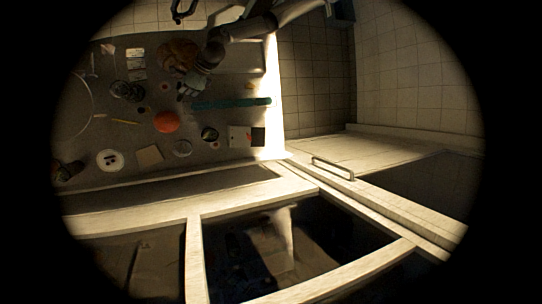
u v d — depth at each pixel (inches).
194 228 23.62
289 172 42.60
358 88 79.63
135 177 30.13
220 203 30.00
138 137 30.45
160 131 31.44
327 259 26.12
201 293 14.04
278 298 13.37
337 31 75.09
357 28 71.29
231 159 36.84
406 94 60.14
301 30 70.02
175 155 33.21
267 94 36.12
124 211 29.49
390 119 68.38
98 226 24.18
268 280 96.36
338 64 78.98
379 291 70.76
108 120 28.22
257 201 29.81
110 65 26.32
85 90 22.40
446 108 48.89
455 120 47.11
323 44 74.47
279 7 25.42
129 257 19.59
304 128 80.89
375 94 72.21
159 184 41.27
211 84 31.48
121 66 26.96
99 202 33.11
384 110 70.01
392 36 58.57
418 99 56.60
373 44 66.81
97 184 27.67
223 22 51.77
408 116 61.31
